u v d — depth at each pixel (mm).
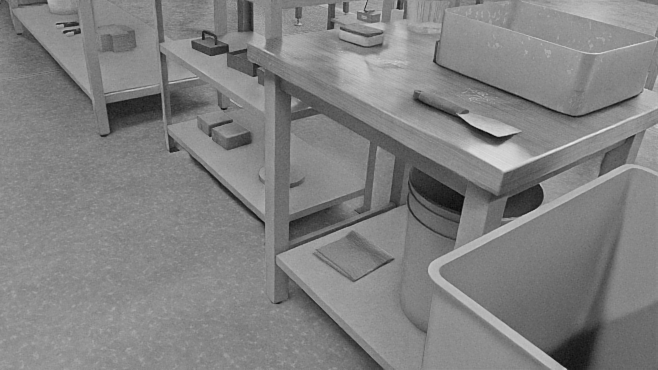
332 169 2190
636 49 1016
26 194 2138
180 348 1504
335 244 1611
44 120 2741
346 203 2201
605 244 990
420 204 1183
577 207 843
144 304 1646
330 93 1085
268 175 1459
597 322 1054
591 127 954
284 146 1411
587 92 968
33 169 2310
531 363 560
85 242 1893
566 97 981
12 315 1571
